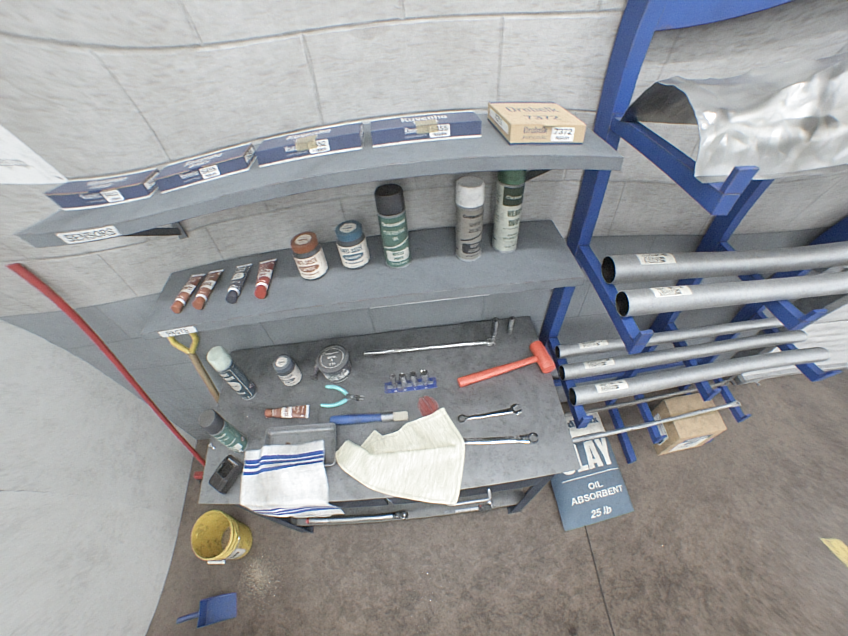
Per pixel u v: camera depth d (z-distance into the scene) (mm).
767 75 460
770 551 1417
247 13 510
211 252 928
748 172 402
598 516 1539
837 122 445
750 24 605
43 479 1057
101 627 1196
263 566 1520
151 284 975
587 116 731
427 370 1197
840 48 667
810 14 615
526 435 1026
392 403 1127
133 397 1473
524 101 648
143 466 1468
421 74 637
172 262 926
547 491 1713
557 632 1299
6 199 712
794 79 440
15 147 635
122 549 1283
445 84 660
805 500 1542
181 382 1440
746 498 1562
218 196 544
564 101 701
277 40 545
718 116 428
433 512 1507
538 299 1267
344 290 826
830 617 1295
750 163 460
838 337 1667
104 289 954
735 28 604
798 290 769
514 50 606
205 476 982
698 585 1354
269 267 877
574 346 1238
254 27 525
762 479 1614
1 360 993
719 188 441
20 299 942
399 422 1085
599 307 1341
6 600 991
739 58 642
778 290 765
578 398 1103
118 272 912
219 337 1231
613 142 713
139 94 579
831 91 433
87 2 498
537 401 1103
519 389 1134
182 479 1745
